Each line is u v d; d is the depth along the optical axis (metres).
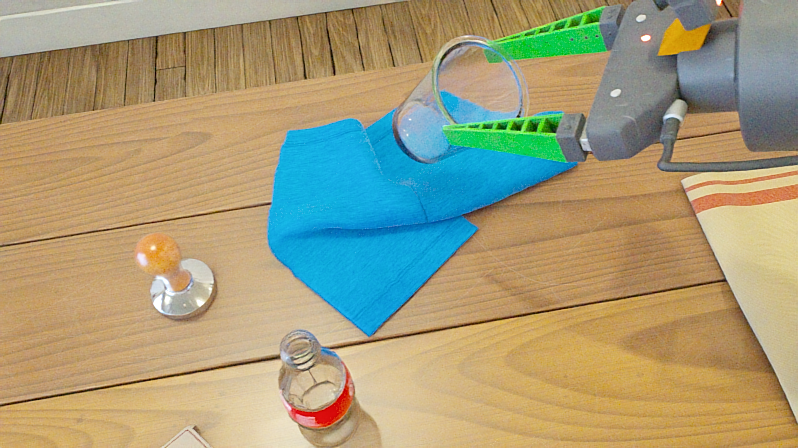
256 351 0.557
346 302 0.573
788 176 0.624
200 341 0.563
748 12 0.318
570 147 0.383
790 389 0.516
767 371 0.536
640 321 0.561
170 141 0.680
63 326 0.575
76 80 1.768
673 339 0.552
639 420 0.518
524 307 0.571
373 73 0.721
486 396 0.532
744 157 0.648
